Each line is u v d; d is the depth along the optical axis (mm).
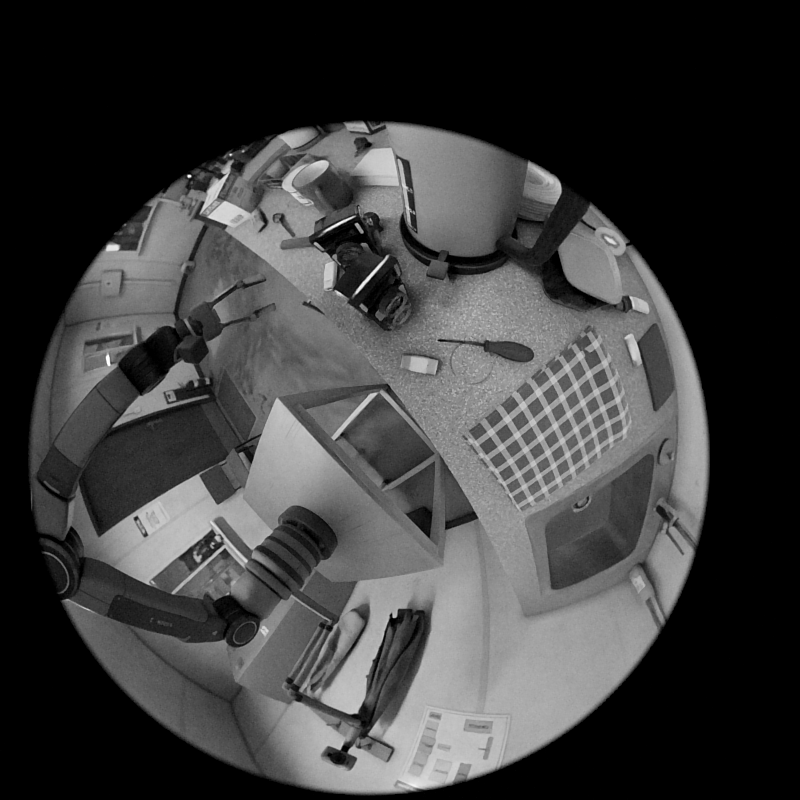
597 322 83
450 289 169
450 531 1291
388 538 387
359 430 1350
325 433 372
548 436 196
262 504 574
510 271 118
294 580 327
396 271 112
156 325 1238
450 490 1279
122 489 705
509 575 346
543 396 176
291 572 325
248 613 231
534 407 189
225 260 926
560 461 198
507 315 155
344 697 434
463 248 104
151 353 94
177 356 120
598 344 91
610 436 132
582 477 188
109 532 450
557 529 386
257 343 1323
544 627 308
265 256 208
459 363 217
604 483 163
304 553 378
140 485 887
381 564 453
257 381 1525
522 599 370
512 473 243
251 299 1116
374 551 433
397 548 393
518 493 251
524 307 138
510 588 585
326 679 584
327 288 215
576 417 161
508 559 326
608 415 124
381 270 106
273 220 146
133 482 828
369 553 446
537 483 230
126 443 838
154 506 930
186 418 1553
